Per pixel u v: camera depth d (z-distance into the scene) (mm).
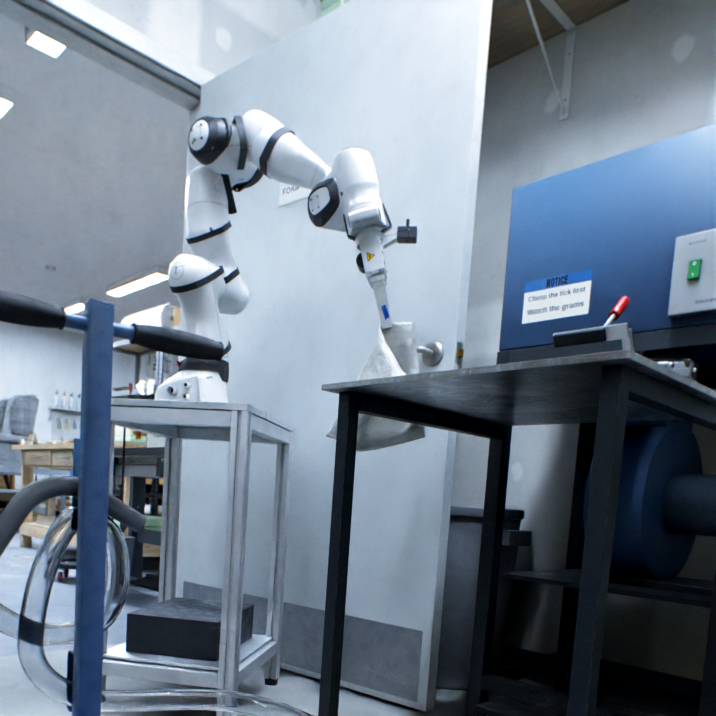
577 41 2157
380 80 1879
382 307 1486
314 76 2039
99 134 4664
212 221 1720
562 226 1585
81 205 5875
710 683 1373
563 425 2215
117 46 2215
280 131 1573
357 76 1931
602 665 2023
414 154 1812
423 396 1314
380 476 1917
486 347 2421
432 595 1814
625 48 2048
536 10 2099
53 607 3078
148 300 8719
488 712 1384
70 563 4059
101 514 880
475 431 1608
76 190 5581
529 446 2305
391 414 1397
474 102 1691
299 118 2085
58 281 8146
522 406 1359
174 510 2049
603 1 2045
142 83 2409
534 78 2267
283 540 1994
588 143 2137
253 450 2265
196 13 2379
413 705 1865
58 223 6318
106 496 881
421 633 1839
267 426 1726
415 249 1818
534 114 2269
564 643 2110
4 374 10187
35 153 4995
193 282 1668
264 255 2204
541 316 1627
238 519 1574
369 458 1942
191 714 1730
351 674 2008
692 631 1942
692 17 1912
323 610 2075
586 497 1637
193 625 1694
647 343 1451
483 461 2439
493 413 1484
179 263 1662
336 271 2004
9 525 848
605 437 946
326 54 2006
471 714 1795
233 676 1609
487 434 1644
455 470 2528
